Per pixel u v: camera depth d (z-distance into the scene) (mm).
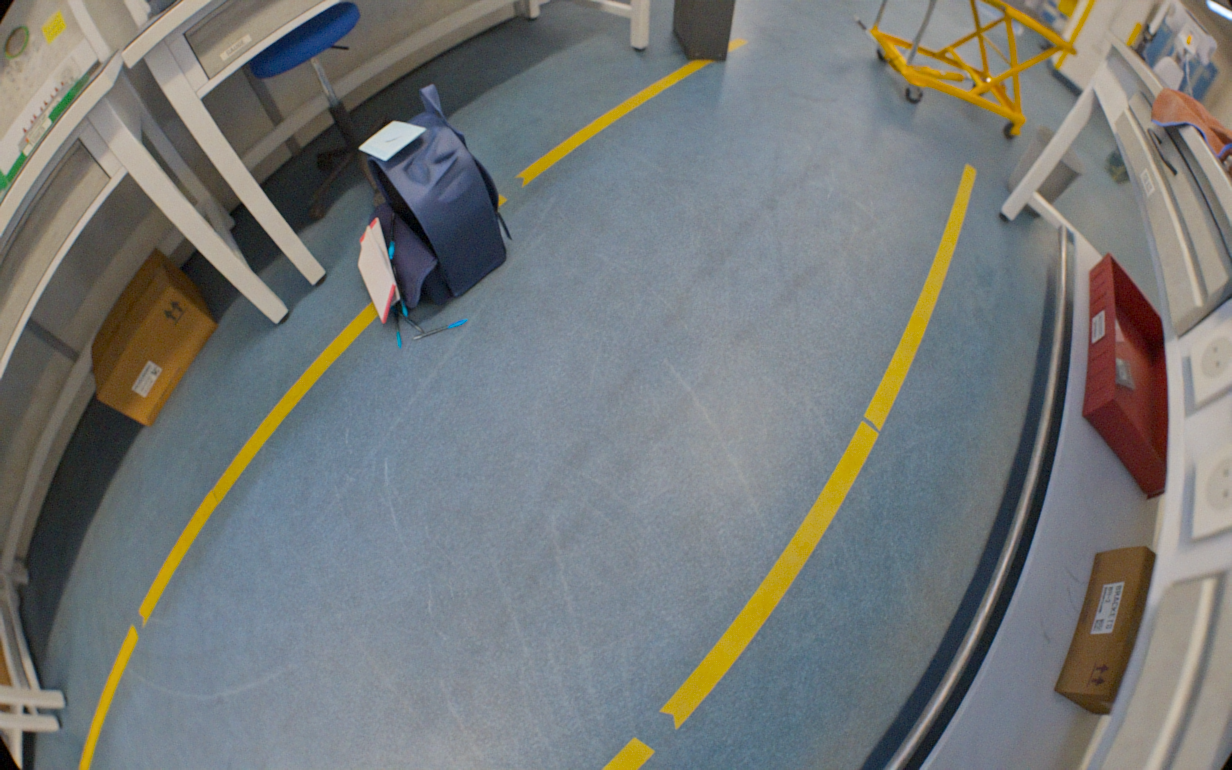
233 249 914
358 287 1057
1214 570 95
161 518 788
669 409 922
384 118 1267
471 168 787
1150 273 1170
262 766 561
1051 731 425
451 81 1453
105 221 742
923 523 810
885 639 719
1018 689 486
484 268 1025
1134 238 1264
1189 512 151
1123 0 941
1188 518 150
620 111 1321
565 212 1136
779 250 1086
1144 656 130
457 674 711
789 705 681
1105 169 1510
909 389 934
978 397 922
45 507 726
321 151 1325
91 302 806
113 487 806
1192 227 208
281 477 855
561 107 1338
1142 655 133
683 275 1052
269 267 1106
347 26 751
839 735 644
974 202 1210
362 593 765
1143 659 129
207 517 802
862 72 1525
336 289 1058
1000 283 1069
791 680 701
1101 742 118
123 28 426
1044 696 465
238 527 801
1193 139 178
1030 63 1049
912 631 720
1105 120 1928
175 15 317
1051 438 869
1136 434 561
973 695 499
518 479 866
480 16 1454
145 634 642
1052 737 418
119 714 494
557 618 761
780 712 676
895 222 1143
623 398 932
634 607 770
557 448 891
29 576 568
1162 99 238
